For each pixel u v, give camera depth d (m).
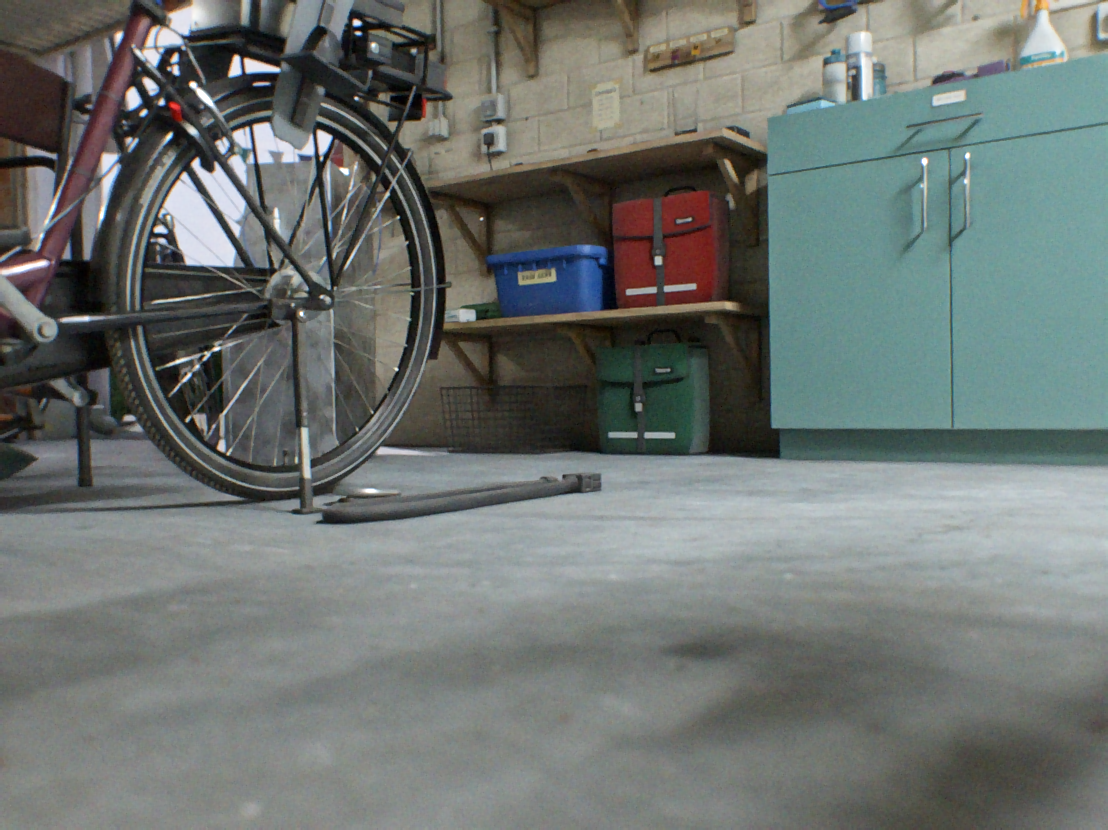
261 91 1.684
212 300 1.742
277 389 2.876
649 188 3.298
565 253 3.101
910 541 1.188
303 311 1.702
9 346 1.479
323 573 1.042
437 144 3.810
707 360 3.042
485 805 0.439
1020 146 2.336
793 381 2.658
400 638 0.750
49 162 2.237
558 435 3.527
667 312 2.885
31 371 1.502
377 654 0.704
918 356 2.475
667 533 1.294
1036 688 0.597
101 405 6.117
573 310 3.139
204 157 1.572
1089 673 0.627
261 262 2.873
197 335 1.716
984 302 2.387
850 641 0.716
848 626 0.762
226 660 0.696
